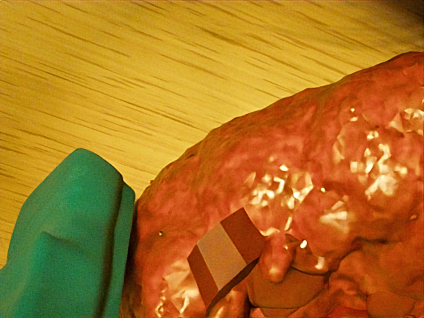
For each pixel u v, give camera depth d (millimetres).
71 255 143
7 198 300
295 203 159
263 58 240
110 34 236
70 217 154
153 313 160
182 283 160
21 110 263
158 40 237
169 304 159
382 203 155
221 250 156
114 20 231
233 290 163
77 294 138
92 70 247
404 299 170
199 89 252
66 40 238
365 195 155
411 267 164
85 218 156
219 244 156
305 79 246
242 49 238
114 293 147
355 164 155
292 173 159
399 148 154
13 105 261
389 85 157
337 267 163
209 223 163
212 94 253
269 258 157
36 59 245
